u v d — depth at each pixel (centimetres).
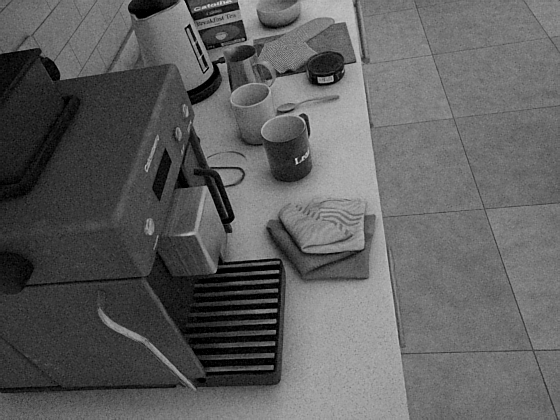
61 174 45.4
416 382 148.5
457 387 145.2
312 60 108.5
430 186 202.8
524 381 142.8
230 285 68.7
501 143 212.1
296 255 72.3
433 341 156.4
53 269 44.6
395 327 63.9
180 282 57.0
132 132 48.0
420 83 254.4
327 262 70.6
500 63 252.5
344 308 67.3
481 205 190.6
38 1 94.2
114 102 52.8
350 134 93.2
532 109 223.3
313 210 78.3
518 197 189.8
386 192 205.4
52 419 64.6
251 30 132.3
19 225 41.5
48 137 48.2
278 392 61.0
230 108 107.7
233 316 68.7
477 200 192.7
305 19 130.4
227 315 69.0
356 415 57.2
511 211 185.8
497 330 154.8
